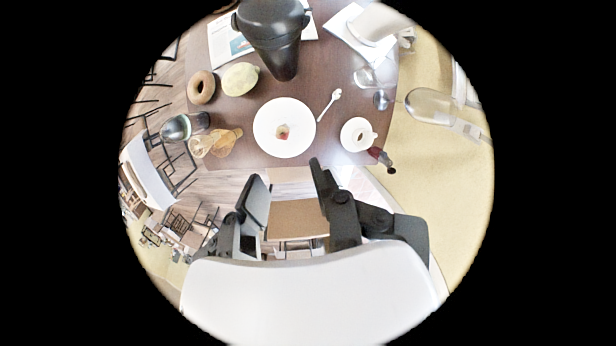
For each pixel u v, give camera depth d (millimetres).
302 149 304
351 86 223
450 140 179
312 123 264
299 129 276
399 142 473
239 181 1241
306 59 175
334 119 278
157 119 471
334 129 295
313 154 336
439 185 248
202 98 159
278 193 1428
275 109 237
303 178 750
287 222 540
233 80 137
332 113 267
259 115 234
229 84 141
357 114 272
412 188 402
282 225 527
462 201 130
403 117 407
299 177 741
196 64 107
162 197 451
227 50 115
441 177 239
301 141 296
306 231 503
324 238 2187
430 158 292
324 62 182
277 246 2687
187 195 1267
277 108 236
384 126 297
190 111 185
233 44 109
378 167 682
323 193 55
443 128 200
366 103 252
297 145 302
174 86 383
